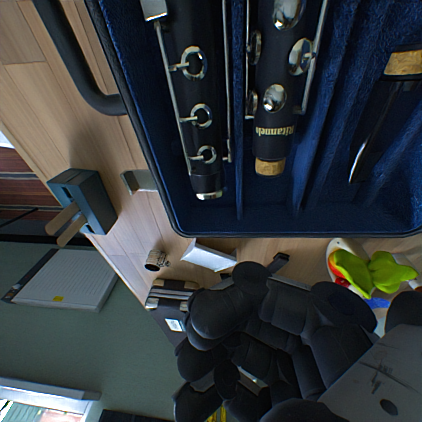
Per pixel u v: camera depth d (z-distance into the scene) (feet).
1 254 5.098
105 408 2.622
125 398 2.692
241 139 0.402
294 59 0.257
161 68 0.397
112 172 0.641
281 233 0.527
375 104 0.354
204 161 0.382
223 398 0.298
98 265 4.261
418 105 0.363
